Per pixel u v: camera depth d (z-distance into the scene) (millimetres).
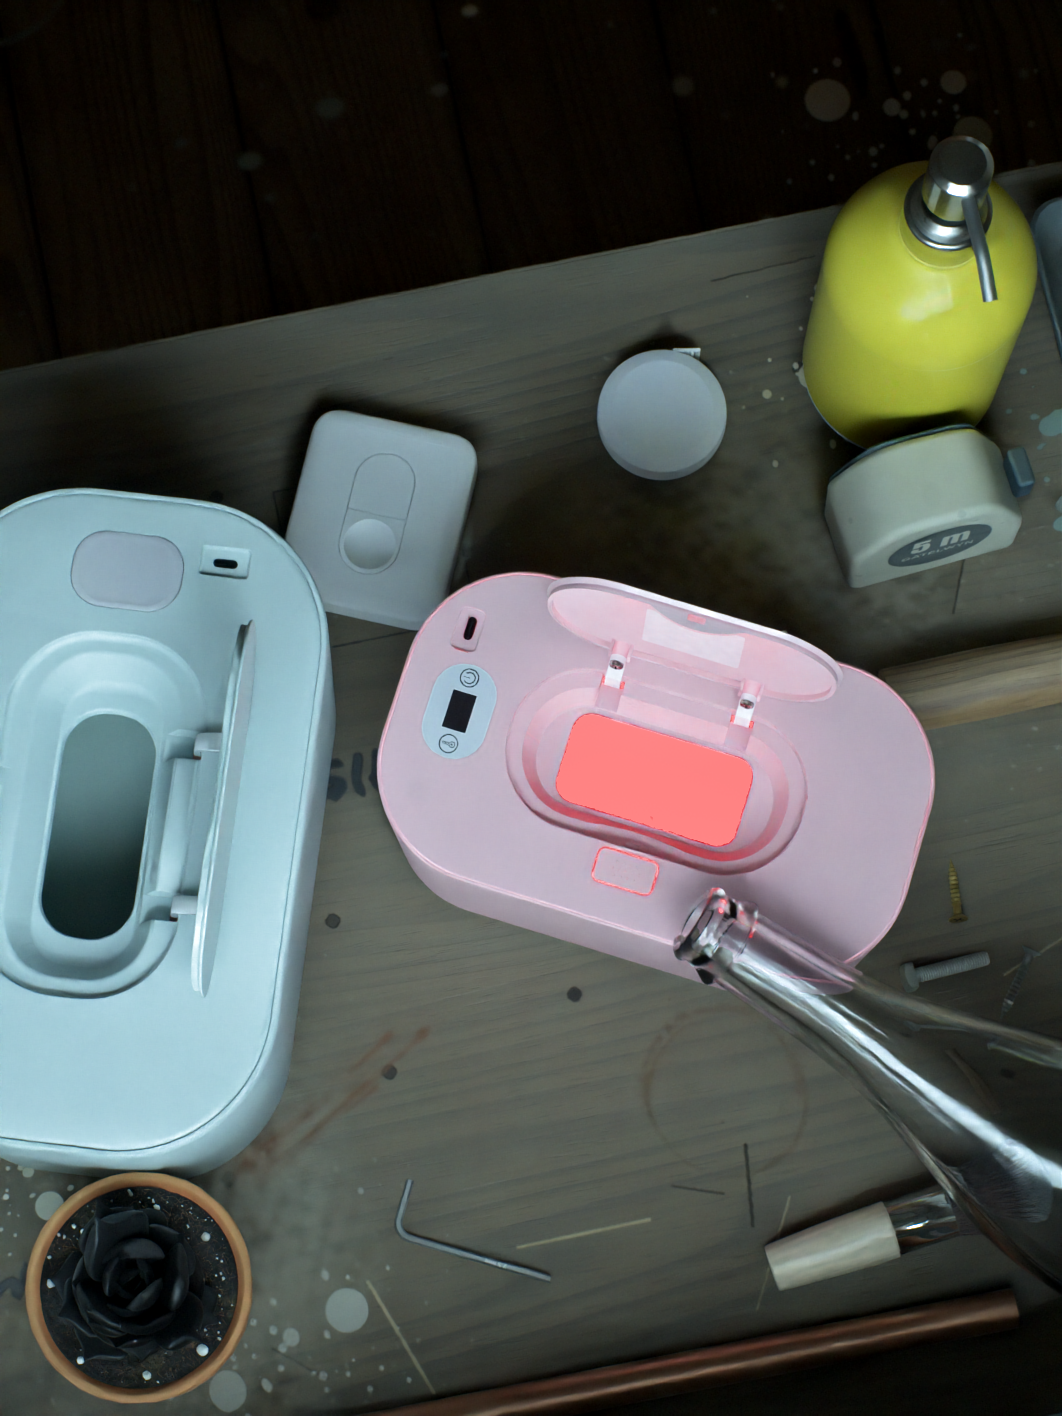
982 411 1343
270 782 1207
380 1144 1291
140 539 1230
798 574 1346
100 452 1359
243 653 1148
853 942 1218
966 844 1319
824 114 2255
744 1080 1296
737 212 2241
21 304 2226
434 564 1329
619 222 2239
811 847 1227
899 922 1311
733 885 1224
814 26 2274
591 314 1373
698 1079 1297
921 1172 1288
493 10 2277
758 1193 1286
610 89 2262
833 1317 1274
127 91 2263
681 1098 1295
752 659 1212
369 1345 1272
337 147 2253
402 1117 1293
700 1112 1294
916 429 1322
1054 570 1346
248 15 2277
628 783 1321
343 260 2233
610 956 1308
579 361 1368
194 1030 1185
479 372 1367
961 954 1308
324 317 1373
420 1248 1281
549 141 2253
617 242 2235
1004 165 2248
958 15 2275
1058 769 1326
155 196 2244
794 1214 1284
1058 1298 1276
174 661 1222
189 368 1368
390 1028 1302
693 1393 1268
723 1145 1290
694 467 1349
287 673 1217
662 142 2253
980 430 1361
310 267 2232
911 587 1345
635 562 1347
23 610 1223
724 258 1379
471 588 1251
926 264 1222
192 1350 1209
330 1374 1270
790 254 1379
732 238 1381
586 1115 1293
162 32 2274
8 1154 1218
